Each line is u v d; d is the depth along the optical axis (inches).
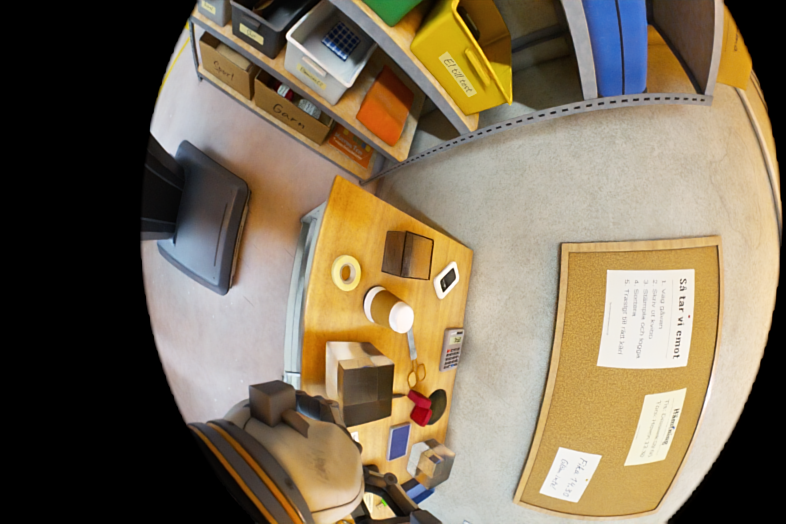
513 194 25.77
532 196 23.95
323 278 11.25
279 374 25.64
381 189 51.02
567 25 21.00
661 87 14.15
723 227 6.74
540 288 20.20
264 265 27.37
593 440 10.58
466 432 19.12
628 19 8.12
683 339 8.17
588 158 20.34
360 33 26.05
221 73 10.38
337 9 20.59
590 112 21.31
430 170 38.93
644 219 14.56
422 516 2.62
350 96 26.85
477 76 18.60
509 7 21.79
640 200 15.22
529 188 24.52
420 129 47.34
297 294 21.74
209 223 12.42
